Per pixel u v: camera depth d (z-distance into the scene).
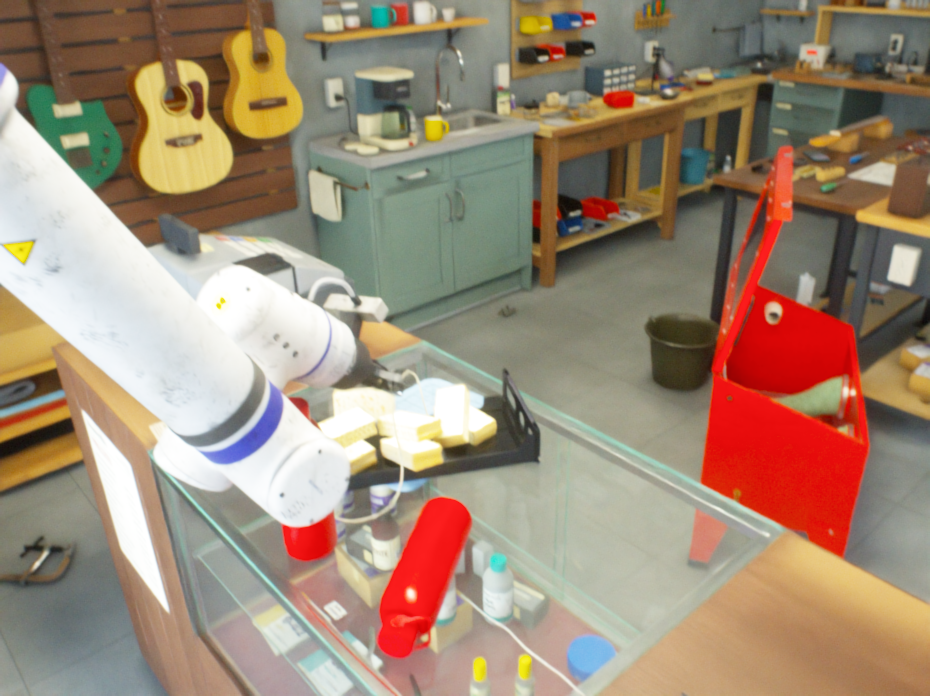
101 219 0.619
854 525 2.567
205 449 0.765
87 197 0.611
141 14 2.980
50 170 0.580
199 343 0.700
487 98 4.295
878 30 5.198
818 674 0.915
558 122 4.058
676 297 4.207
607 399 3.305
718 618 0.996
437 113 4.000
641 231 5.147
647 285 4.359
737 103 5.273
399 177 3.484
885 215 2.685
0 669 2.129
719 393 2.145
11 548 2.565
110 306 0.631
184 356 0.689
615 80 4.710
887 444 2.965
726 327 2.179
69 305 0.616
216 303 0.908
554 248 4.285
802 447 2.130
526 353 3.686
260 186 3.540
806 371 2.821
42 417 2.767
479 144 3.747
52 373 3.053
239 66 3.156
